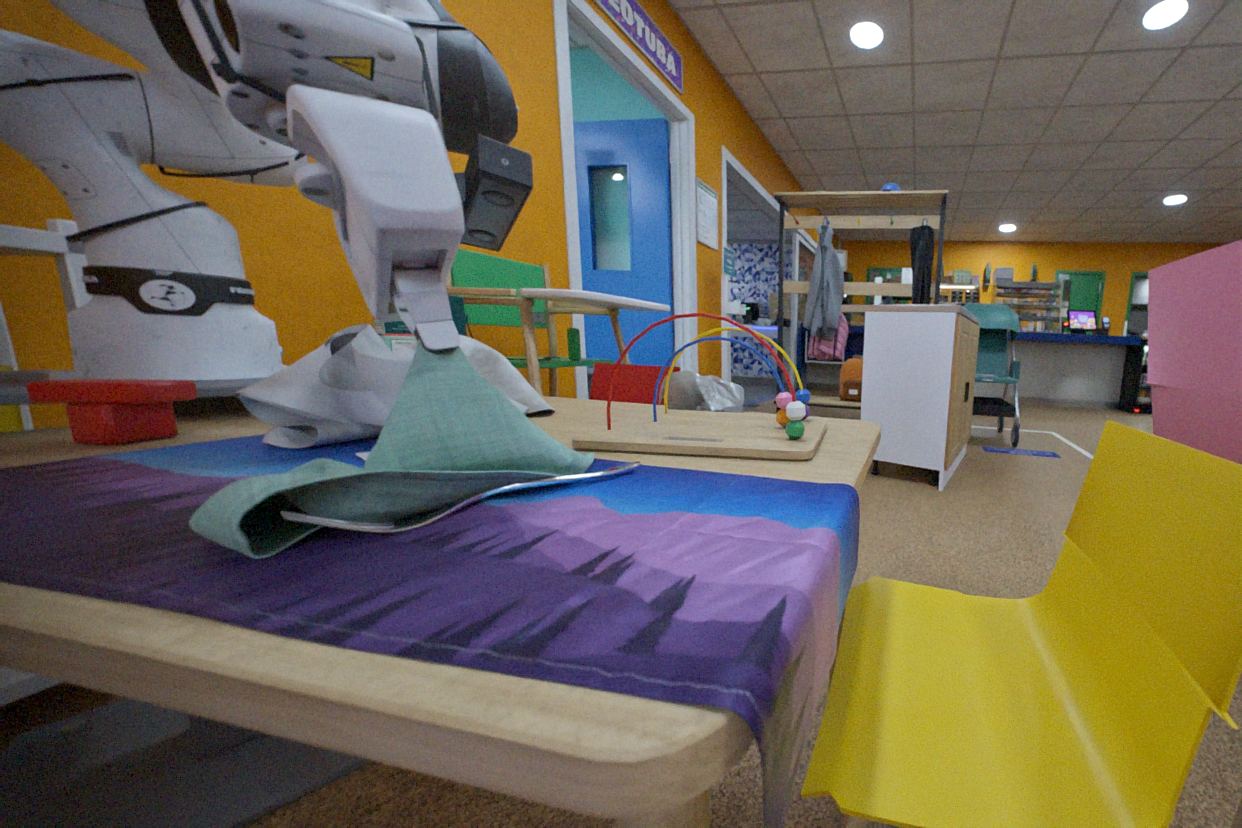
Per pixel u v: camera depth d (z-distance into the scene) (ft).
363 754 0.464
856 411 13.411
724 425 1.756
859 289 10.943
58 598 0.590
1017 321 9.688
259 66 0.680
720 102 10.143
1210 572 0.984
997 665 1.462
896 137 12.627
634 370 3.424
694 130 9.114
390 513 0.821
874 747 1.111
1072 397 17.369
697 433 1.584
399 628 0.560
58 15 2.461
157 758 1.915
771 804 0.502
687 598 0.654
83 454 1.182
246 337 1.903
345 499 0.767
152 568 0.666
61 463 1.098
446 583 0.663
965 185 16.020
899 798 0.983
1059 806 0.998
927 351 6.028
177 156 1.731
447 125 1.129
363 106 0.665
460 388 0.933
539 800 0.428
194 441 1.353
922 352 6.061
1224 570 0.945
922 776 1.046
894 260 24.845
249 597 0.608
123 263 1.639
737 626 0.590
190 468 1.101
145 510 0.860
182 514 0.850
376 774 1.930
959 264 24.270
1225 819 1.911
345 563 0.705
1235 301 1.913
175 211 1.705
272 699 0.477
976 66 9.322
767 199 13.421
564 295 3.661
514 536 0.822
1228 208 17.091
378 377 1.338
